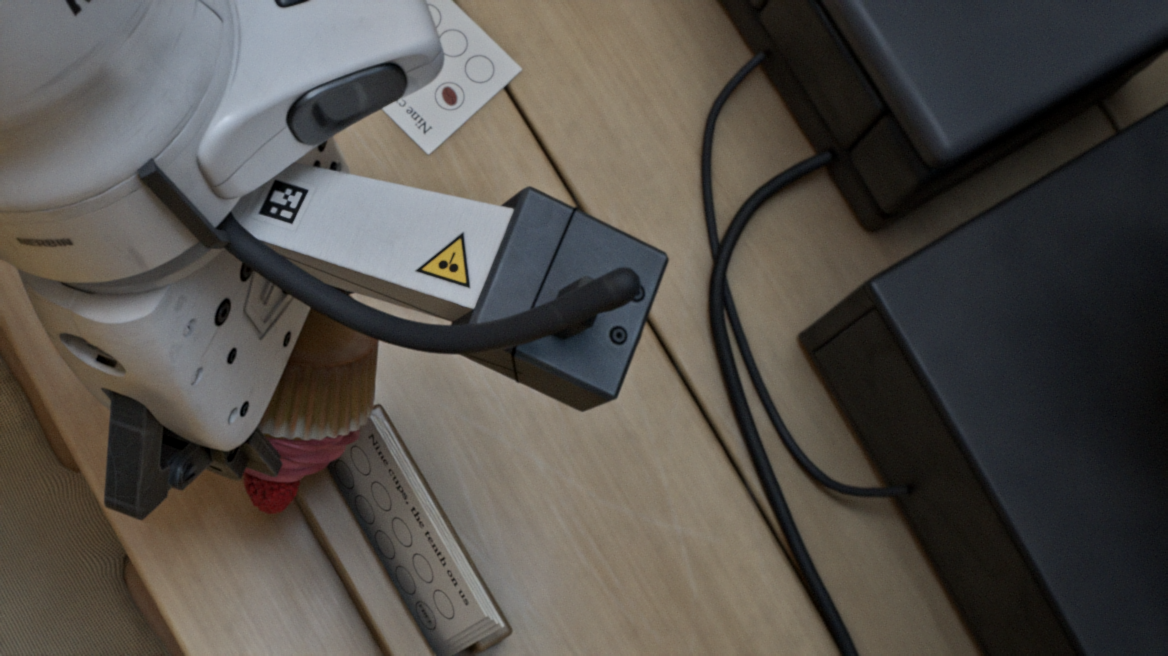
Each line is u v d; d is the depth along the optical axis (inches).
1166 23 27.58
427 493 28.13
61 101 16.30
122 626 40.04
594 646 30.10
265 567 30.27
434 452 30.55
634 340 19.27
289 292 19.72
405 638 29.09
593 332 19.19
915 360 26.81
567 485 30.48
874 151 29.10
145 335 20.66
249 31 18.48
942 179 28.61
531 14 31.66
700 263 31.03
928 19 27.52
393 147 31.30
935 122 27.30
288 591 30.21
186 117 17.73
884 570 30.28
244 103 18.19
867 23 27.54
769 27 30.29
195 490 30.45
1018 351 26.81
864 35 27.59
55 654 39.80
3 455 40.52
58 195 17.67
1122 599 26.28
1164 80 31.57
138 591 40.25
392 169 31.24
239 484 30.46
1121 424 26.66
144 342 20.76
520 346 19.03
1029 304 26.92
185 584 30.22
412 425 30.61
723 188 31.22
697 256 31.04
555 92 31.45
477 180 31.22
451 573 28.17
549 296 19.15
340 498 29.41
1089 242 27.06
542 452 30.55
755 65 30.96
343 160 23.72
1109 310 26.91
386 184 19.85
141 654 39.98
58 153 17.22
